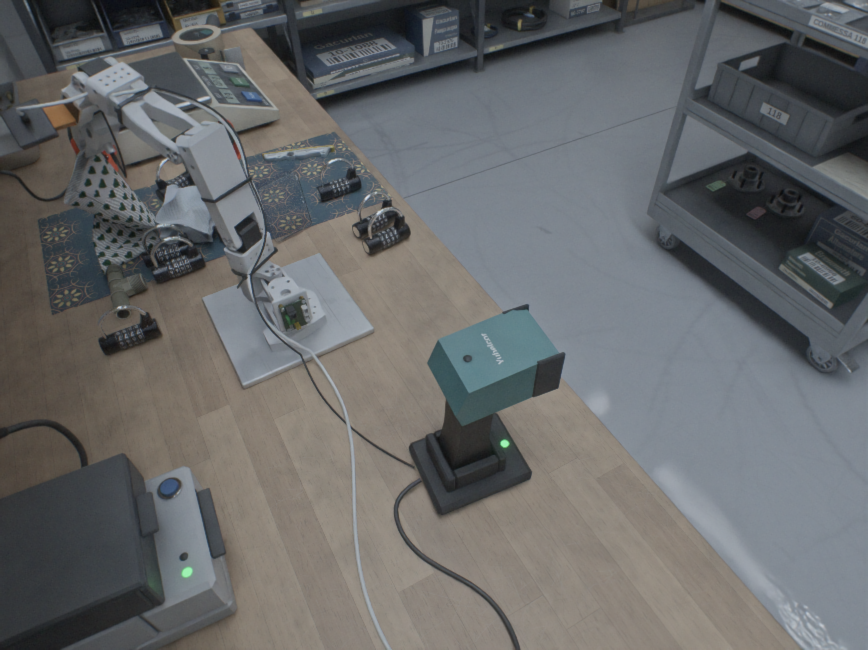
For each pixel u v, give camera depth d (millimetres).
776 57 1937
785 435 1712
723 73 1816
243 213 716
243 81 1218
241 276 768
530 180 2598
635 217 2406
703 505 1576
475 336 541
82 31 2478
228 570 593
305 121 1191
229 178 686
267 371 750
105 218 844
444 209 2473
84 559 470
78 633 464
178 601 499
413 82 3251
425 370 758
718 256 1982
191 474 583
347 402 728
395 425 704
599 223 2386
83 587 455
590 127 2886
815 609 1393
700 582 574
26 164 1106
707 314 2038
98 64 671
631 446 1702
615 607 561
